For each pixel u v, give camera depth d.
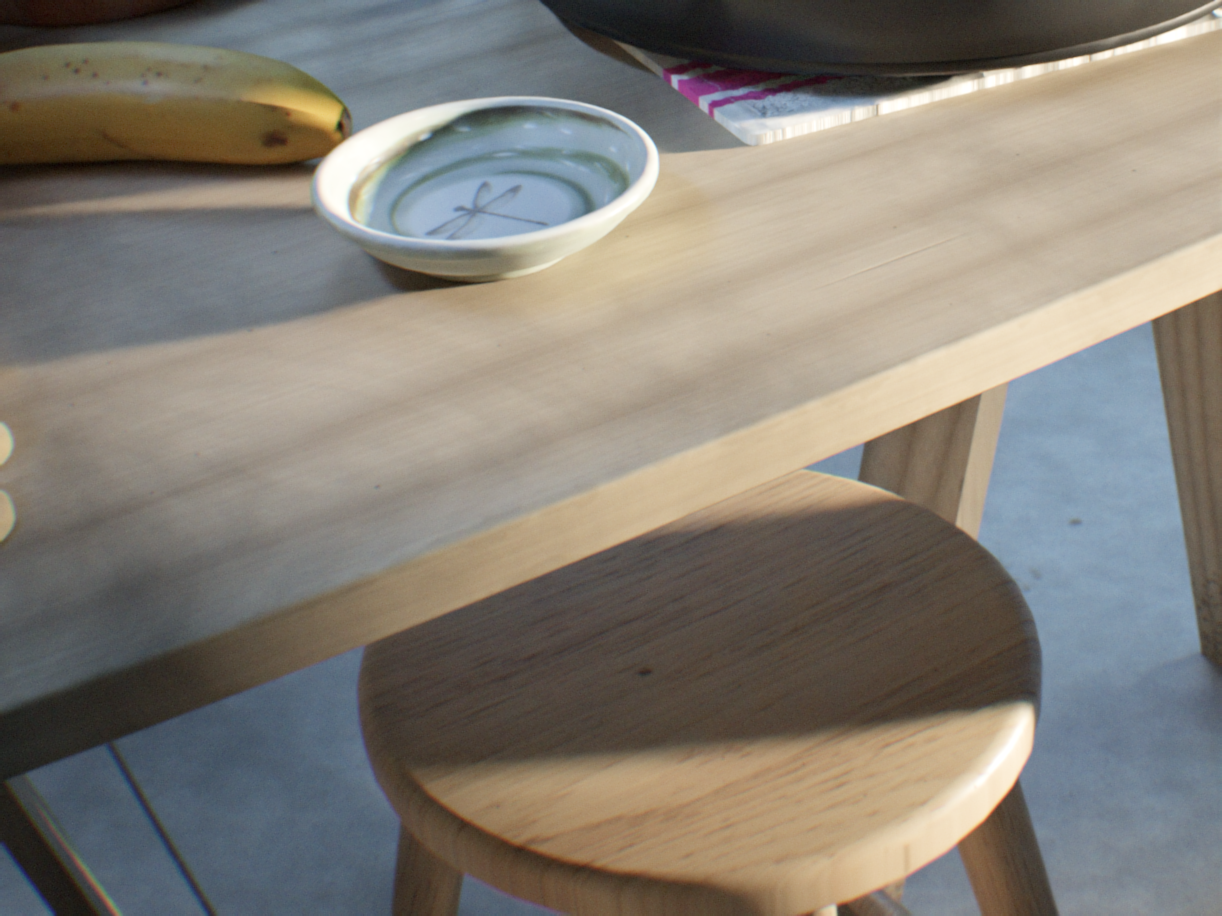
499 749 0.817
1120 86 0.684
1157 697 1.523
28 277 0.568
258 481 0.477
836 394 0.516
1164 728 1.490
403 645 0.876
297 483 0.476
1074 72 0.695
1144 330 2.022
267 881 1.333
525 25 0.738
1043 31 0.661
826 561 0.938
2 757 0.398
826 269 0.572
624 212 0.558
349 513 0.466
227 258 0.579
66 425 0.497
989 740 0.821
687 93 0.678
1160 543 1.703
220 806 1.400
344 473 0.481
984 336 0.541
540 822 0.777
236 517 0.463
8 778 0.401
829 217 0.601
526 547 0.469
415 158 0.607
